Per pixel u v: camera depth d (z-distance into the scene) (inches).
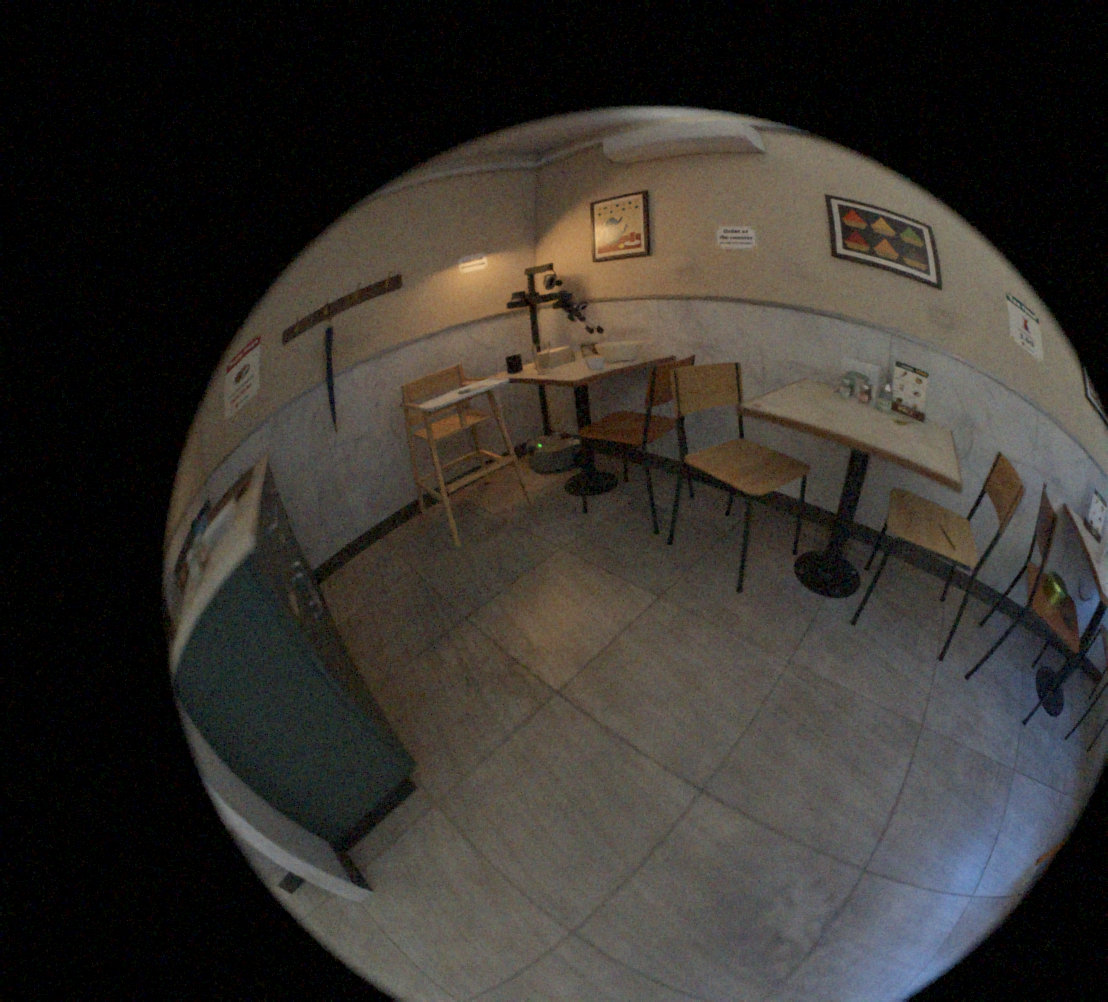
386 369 60.86
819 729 43.96
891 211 23.55
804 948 23.20
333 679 25.25
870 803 35.59
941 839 29.08
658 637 56.10
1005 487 35.76
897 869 28.11
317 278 27.25
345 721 27.07
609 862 33.32
